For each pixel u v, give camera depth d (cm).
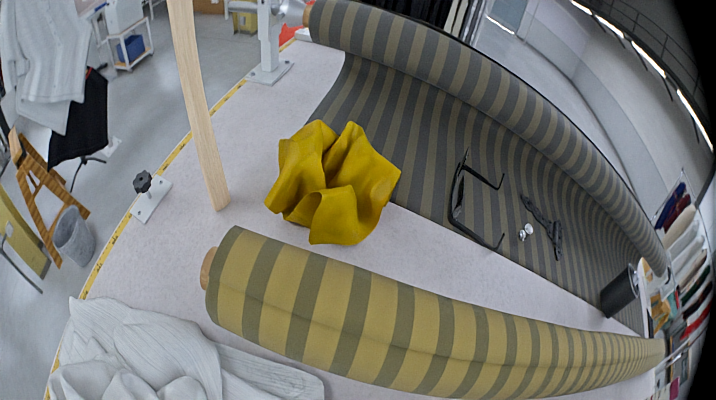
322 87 56.6
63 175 135.0
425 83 53.7
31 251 75.5
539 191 49.8
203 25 300.5
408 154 47.8
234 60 237.8
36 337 66.4
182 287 29.4
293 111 50.4
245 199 37.9
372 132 49.6
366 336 20.5
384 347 20.7
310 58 64.3
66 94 71.2
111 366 17.4
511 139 51.9
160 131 171.5
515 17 724.8
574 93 593.5
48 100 59.8
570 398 24.1
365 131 49.5
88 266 105.9
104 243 116.4
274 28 49.6
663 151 182.2
